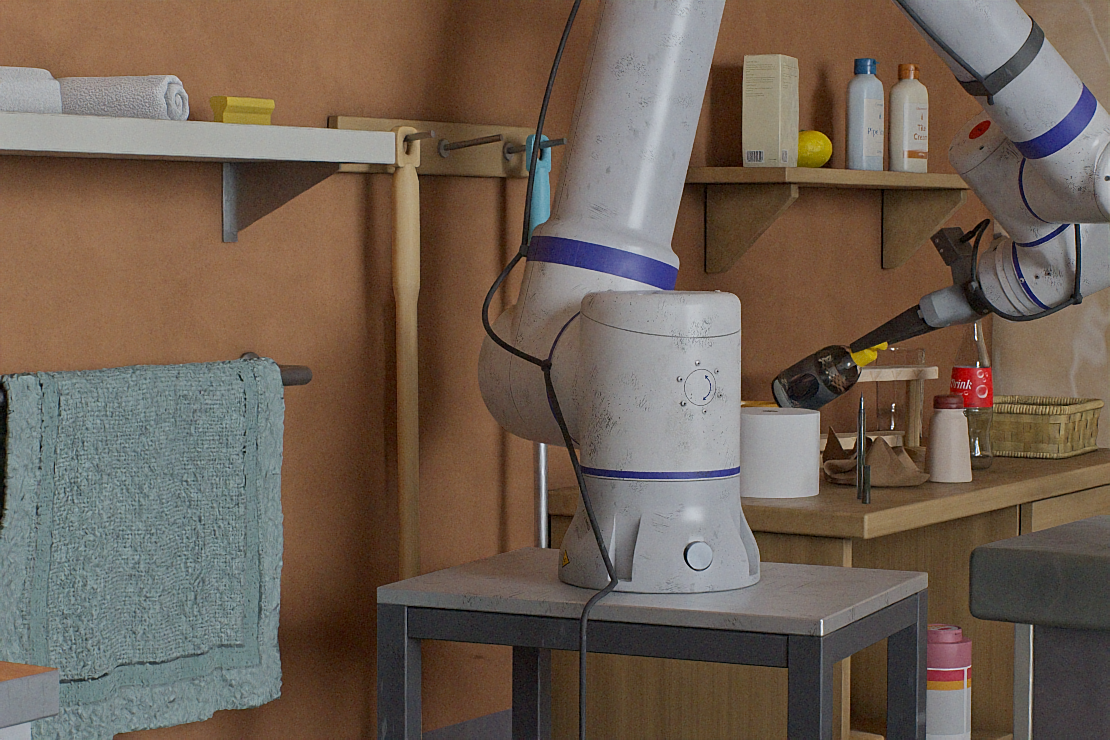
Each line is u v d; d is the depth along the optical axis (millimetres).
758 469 2978
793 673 2236
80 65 2371
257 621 2450
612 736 3031
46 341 2347
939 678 3171
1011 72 2618
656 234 2576
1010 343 4168
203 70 2517
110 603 2265
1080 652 1159
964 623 3312
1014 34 2610
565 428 2457
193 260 2514
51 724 2217
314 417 2685
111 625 2264
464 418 2917
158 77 2272
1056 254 2855
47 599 2214
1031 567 1147
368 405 2763
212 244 2538
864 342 3064
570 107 3083
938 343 4008
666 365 2377
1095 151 2667
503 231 2971
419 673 2425
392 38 2777
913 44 3892
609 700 3031
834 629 2253
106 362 2415
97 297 2401
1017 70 2618
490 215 2947
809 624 2227
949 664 3170
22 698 1221
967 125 2862
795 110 3360
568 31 2635
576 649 2325
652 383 2379
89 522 2242
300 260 2656
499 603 2354
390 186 2783
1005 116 2657
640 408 2382
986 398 3314
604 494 2406
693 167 3339
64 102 2290
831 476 3095
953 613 3320
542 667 2686
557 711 3074
